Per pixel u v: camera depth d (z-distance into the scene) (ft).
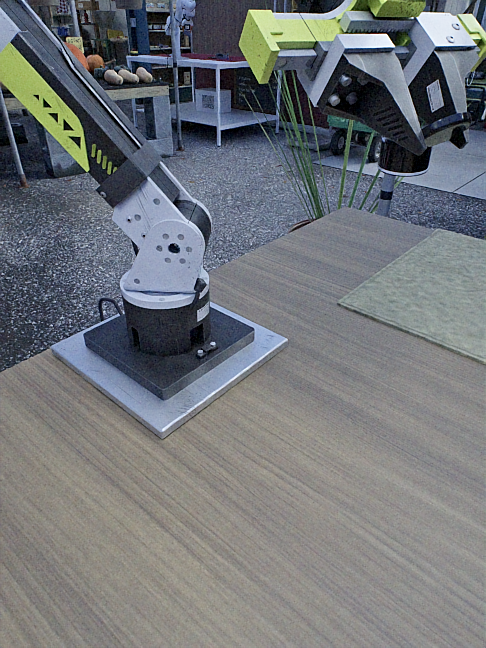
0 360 6.213
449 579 1.029
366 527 1.134
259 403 1.500
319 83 0.894
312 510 1.171
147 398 1.456
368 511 1.171
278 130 19.288
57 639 0.920
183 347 1.557
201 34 20.025
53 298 7.602
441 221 10.873
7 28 1.088
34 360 1.676
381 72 0.837
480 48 1.062
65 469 1.269
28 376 1.600
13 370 1.627
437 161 15.654
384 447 1.350
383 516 1.160
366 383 1.591
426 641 0.925
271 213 11.134
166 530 1.120
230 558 1.064
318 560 1.062
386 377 1.619
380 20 0.890
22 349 6.419
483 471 1.281
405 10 0.892
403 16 0.905
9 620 0.948
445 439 1.379
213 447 1.342
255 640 0.922
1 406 1.474
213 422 1.426
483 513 1.170
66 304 7.456
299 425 1.420
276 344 1.711
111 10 36.249
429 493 1.218
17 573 1.029
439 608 0.978
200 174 13.994
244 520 1.145
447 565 1.056
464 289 2.145
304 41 0.845
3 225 10.323
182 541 1.097
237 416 1.449
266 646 0.914
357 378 1.613
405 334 1.847
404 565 1.055
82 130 1.195
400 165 0.957
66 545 1.085
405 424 1.429
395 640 0.926
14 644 0.911
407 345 1.784
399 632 0.938
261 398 1.520
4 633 0.928
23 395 1.519
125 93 13.738
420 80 0.954
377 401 1.515
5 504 1.175
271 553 1.075
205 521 1.142
